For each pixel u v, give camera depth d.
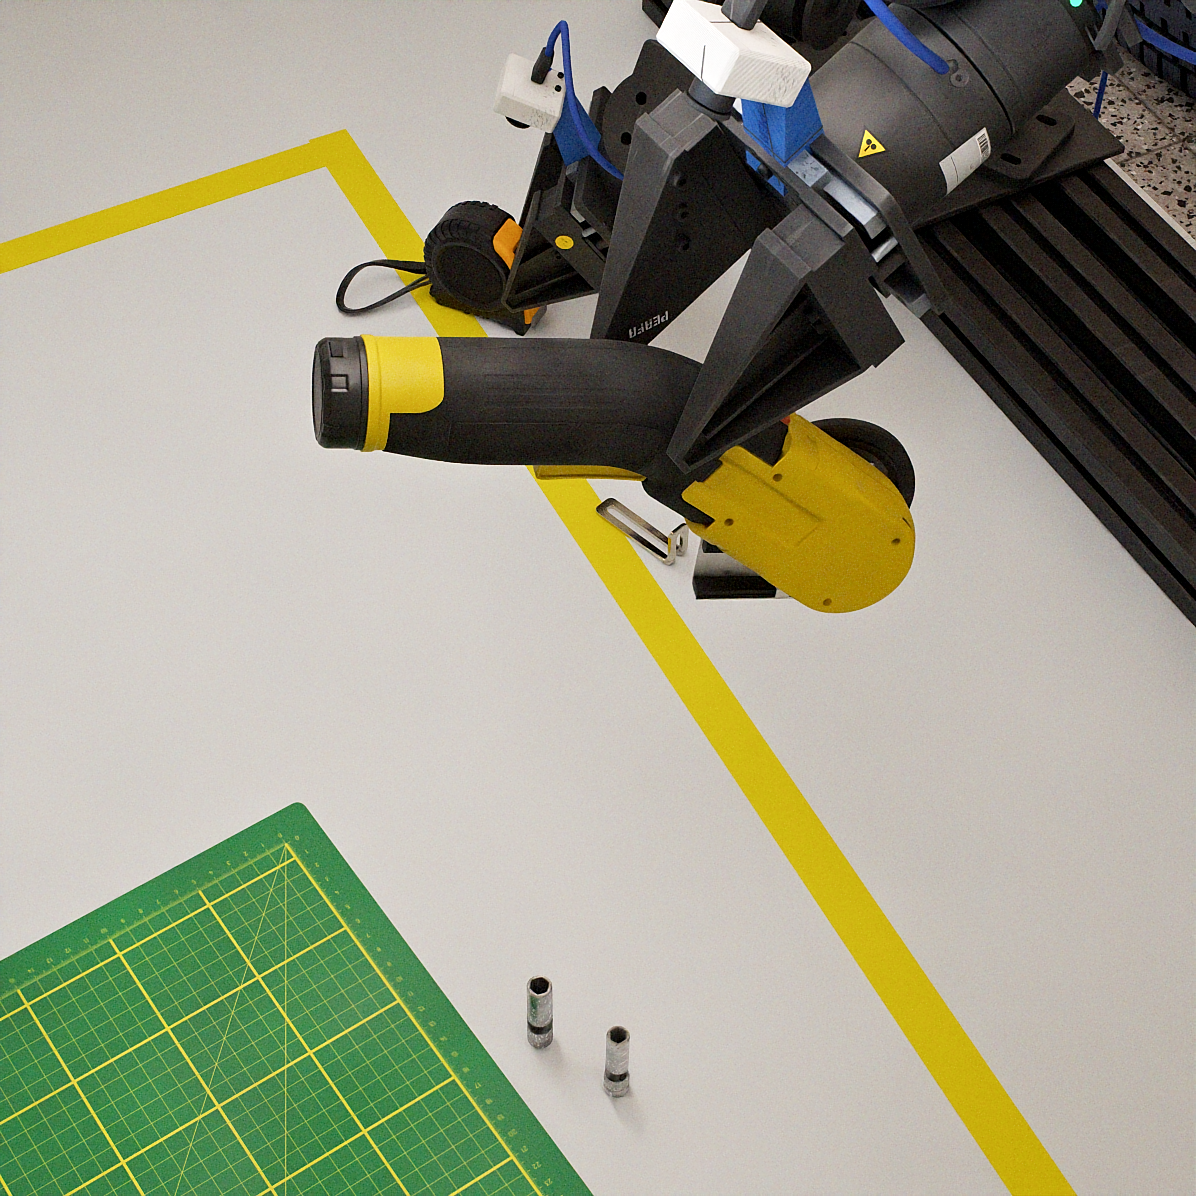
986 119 0.779
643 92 1.214
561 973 1.135
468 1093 1.090
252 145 1.529
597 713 1.236
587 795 1.202
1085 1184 1.068
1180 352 1.359
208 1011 1.116
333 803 1.197
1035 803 1.203
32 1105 1.083
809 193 0.759
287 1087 1.091
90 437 1.359
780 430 0.836
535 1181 1.062
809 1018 1.121
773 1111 1.089
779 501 0.850
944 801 1.203
